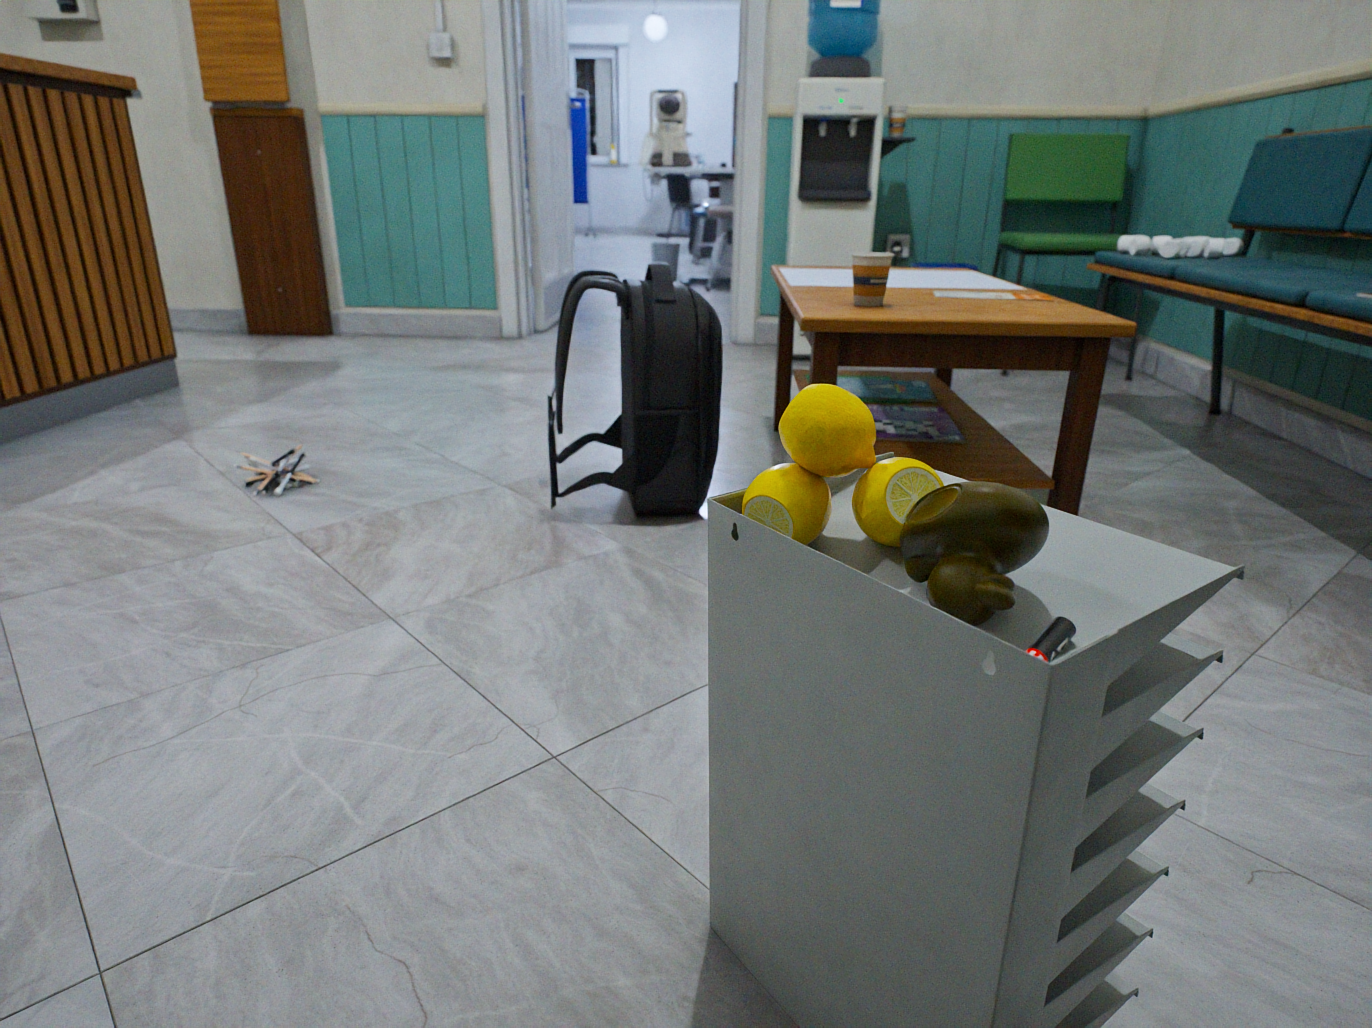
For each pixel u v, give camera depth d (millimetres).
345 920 778
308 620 1315
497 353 3451
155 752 1005
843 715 548
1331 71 2221
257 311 3769
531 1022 685
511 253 3665
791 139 3426
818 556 533
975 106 3324
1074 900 515
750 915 709
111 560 1515
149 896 802
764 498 598
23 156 2188
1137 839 545
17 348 2187
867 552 607
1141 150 3336
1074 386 1396
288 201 3591
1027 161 3272
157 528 1659
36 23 3515
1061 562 553
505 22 3370
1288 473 2069
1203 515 1791
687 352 1617
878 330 1347
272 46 3343
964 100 3333
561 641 1262
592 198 12827
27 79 2197
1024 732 430
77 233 2372
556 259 4220
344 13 3407
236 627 1292
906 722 500
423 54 3435
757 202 3510
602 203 12840
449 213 3638
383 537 1629
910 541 530
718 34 11922
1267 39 2542
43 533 1629
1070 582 533
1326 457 2186
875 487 571
